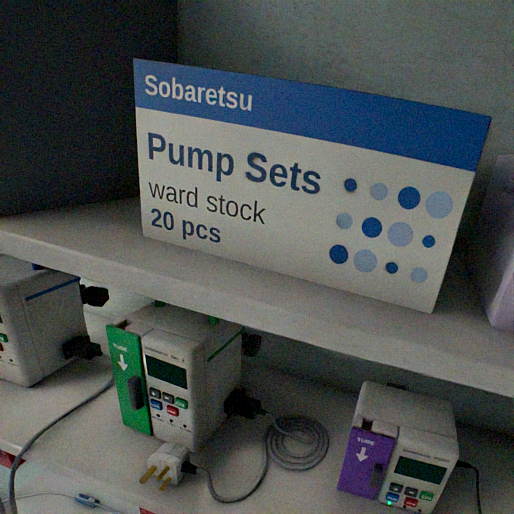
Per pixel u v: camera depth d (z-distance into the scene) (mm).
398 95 430
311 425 532
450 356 223
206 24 439
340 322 233
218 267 278
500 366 220
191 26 443
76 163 346
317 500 422
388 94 432
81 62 322
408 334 235
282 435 500
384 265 267
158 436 444
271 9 418
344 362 609
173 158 274
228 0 422
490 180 408
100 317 683
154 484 396
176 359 376
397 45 408
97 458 409
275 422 493
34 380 481
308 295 263
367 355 235
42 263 265
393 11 394
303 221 269
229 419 514
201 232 295
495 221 340
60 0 287
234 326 457
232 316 245
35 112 294
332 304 256
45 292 469
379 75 425
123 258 259
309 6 409
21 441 405
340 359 608
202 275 259
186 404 399
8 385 478
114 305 671
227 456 454
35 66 283
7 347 444
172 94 254
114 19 342
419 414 425
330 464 476
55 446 410
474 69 402
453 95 417
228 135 256
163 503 378
